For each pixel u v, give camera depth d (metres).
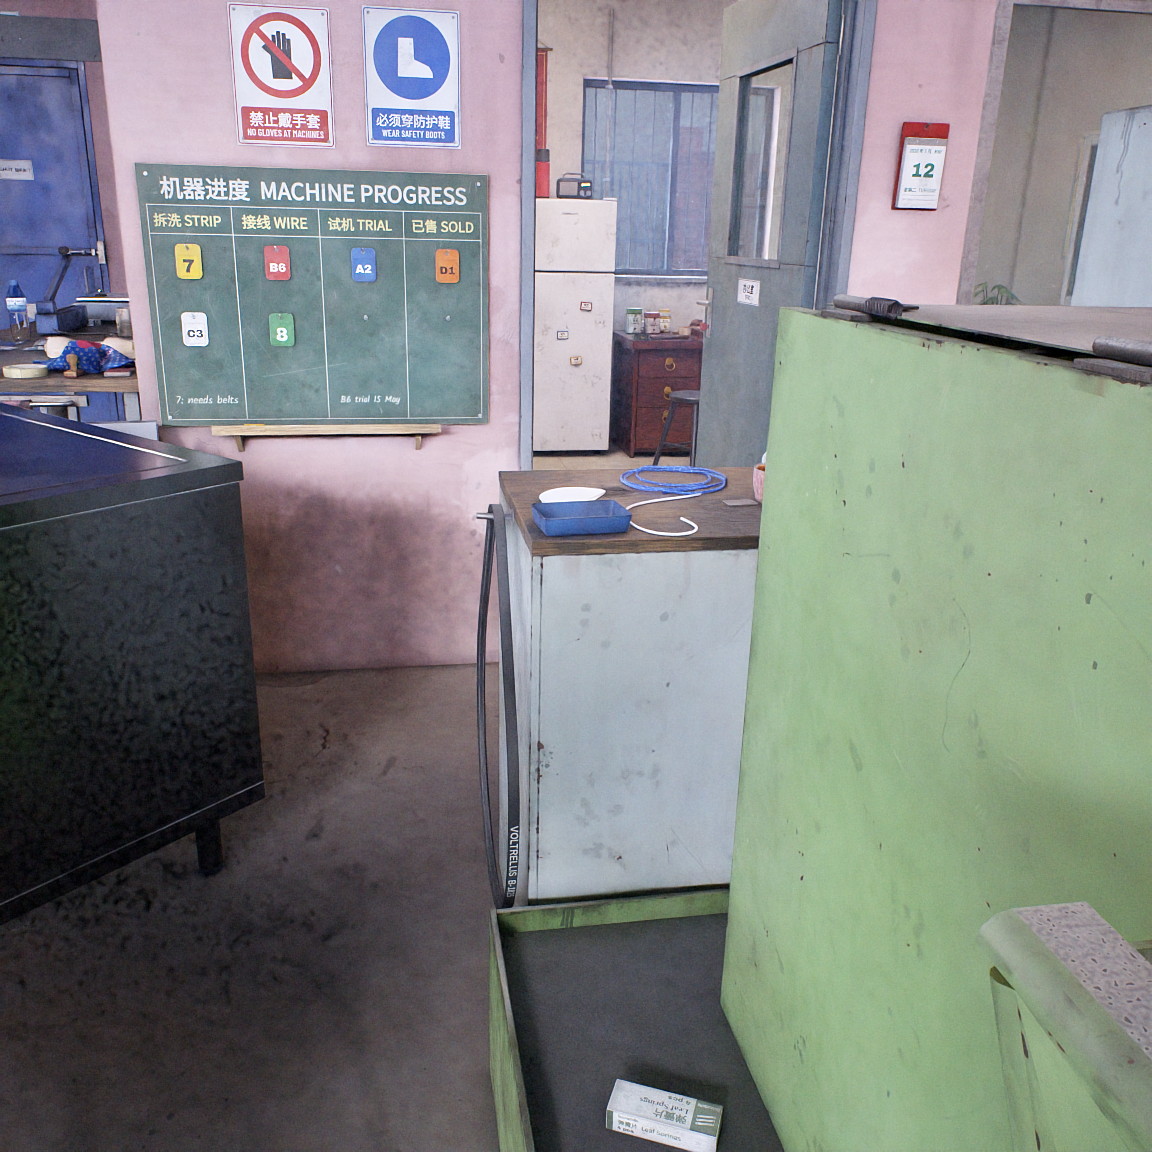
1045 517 0.679
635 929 1.569
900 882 0.894
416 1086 1.604
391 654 3.105
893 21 2.777
